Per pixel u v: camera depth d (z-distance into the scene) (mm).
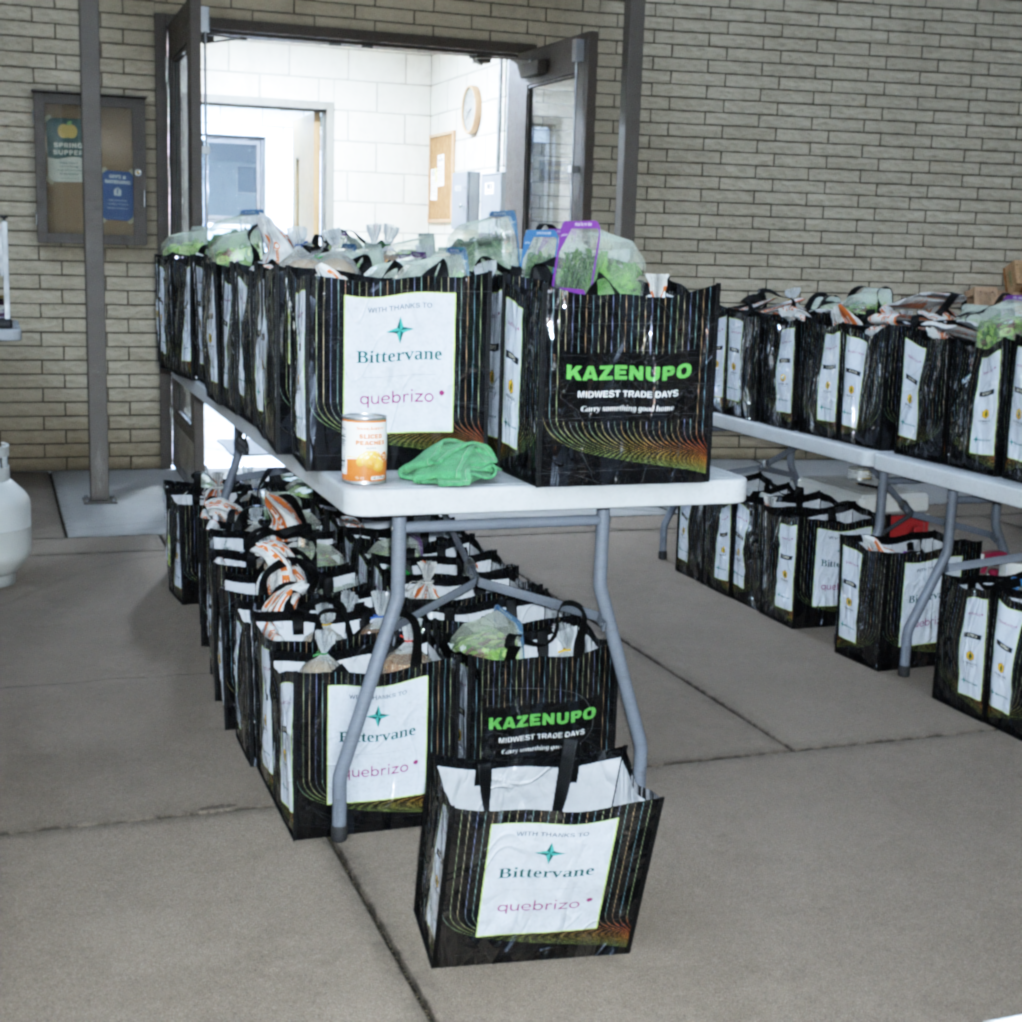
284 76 9479
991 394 3538
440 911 2186
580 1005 2160
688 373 2460
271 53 9423
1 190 6573
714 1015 2144
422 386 2520
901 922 2464
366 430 2355
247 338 3073
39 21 6496
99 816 2807
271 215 13892
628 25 6532
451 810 2073
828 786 3087
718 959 2314
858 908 2512
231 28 6774
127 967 2231
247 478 4377
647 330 2418
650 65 7489
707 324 2455
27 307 6705
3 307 6456
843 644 4098
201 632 3992
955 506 3863
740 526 4659
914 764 3238
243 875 2567
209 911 2425
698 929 2415
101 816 2808
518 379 2476
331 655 2890
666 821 2870
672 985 2228
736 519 4705
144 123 6667
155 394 6981
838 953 2347
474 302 2518
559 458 2406
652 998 2187
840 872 2657
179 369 4134
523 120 7238
